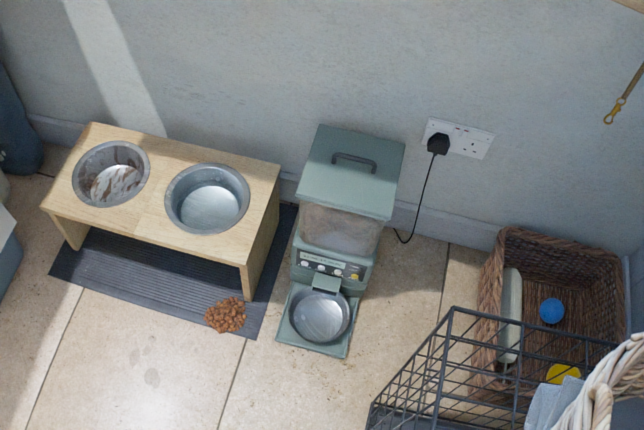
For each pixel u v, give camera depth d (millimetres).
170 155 1204
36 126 1449
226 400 1159
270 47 1006
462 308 631
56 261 1303
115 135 1227
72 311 1241
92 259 1312
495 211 1263
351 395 1182
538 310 1312
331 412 1159
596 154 1002
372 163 982
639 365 441
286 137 1235
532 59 861
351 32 925
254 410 1150
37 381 1137
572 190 1117
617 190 1070
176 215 1147
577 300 1328
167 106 1245
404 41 911
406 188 1282
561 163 1056
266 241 1275
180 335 1231
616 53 787
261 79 1089
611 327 1131
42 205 1112
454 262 1380
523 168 1105
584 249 1197
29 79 1280
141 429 1106
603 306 1194
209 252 1080
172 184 1160
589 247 1200
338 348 1227
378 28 902
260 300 1286
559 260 1258
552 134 996
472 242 1380
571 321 1294
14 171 1418
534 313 1307
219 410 1144
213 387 1171
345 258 1141
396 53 940
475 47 877
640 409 505
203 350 1216
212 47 1042
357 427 1143
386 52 944
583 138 977
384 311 1297
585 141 982
